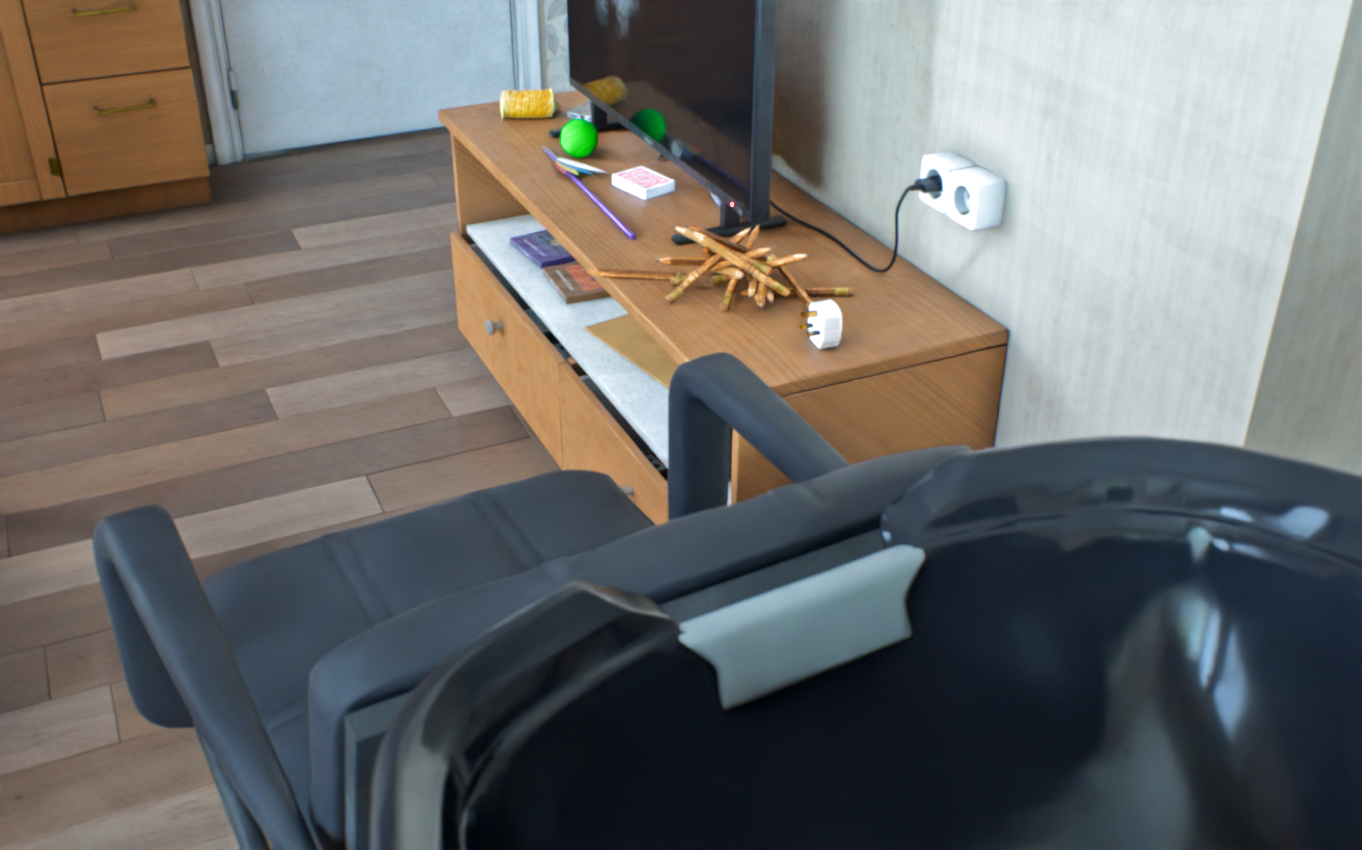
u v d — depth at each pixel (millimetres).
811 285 1958
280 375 2810
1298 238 1385
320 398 2730
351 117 3954
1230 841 779
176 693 1294
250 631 1352
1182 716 812
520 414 2675
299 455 2549
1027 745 818
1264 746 780
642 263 2023
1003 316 1851
